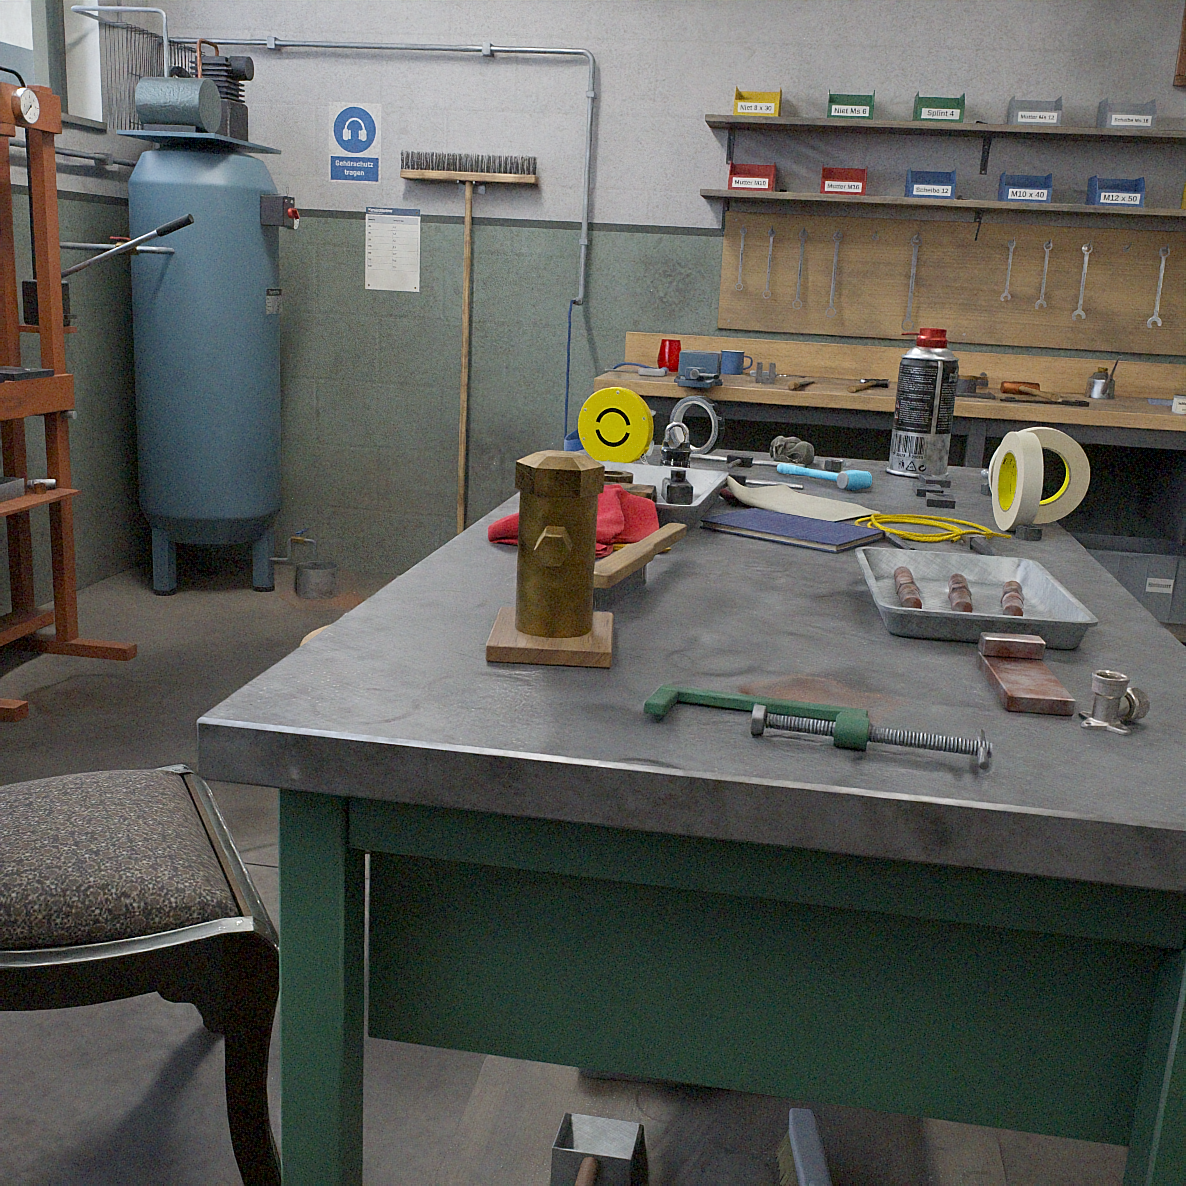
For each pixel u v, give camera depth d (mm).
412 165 4625
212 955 1467
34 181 3543
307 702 900
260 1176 1552
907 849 799
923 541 1587
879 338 4574
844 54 4377
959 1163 1521
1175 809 791
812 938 925
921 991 920
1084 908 837
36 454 4279
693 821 817
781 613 1210
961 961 910
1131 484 4550
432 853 904
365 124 4689
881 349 4553
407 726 864
